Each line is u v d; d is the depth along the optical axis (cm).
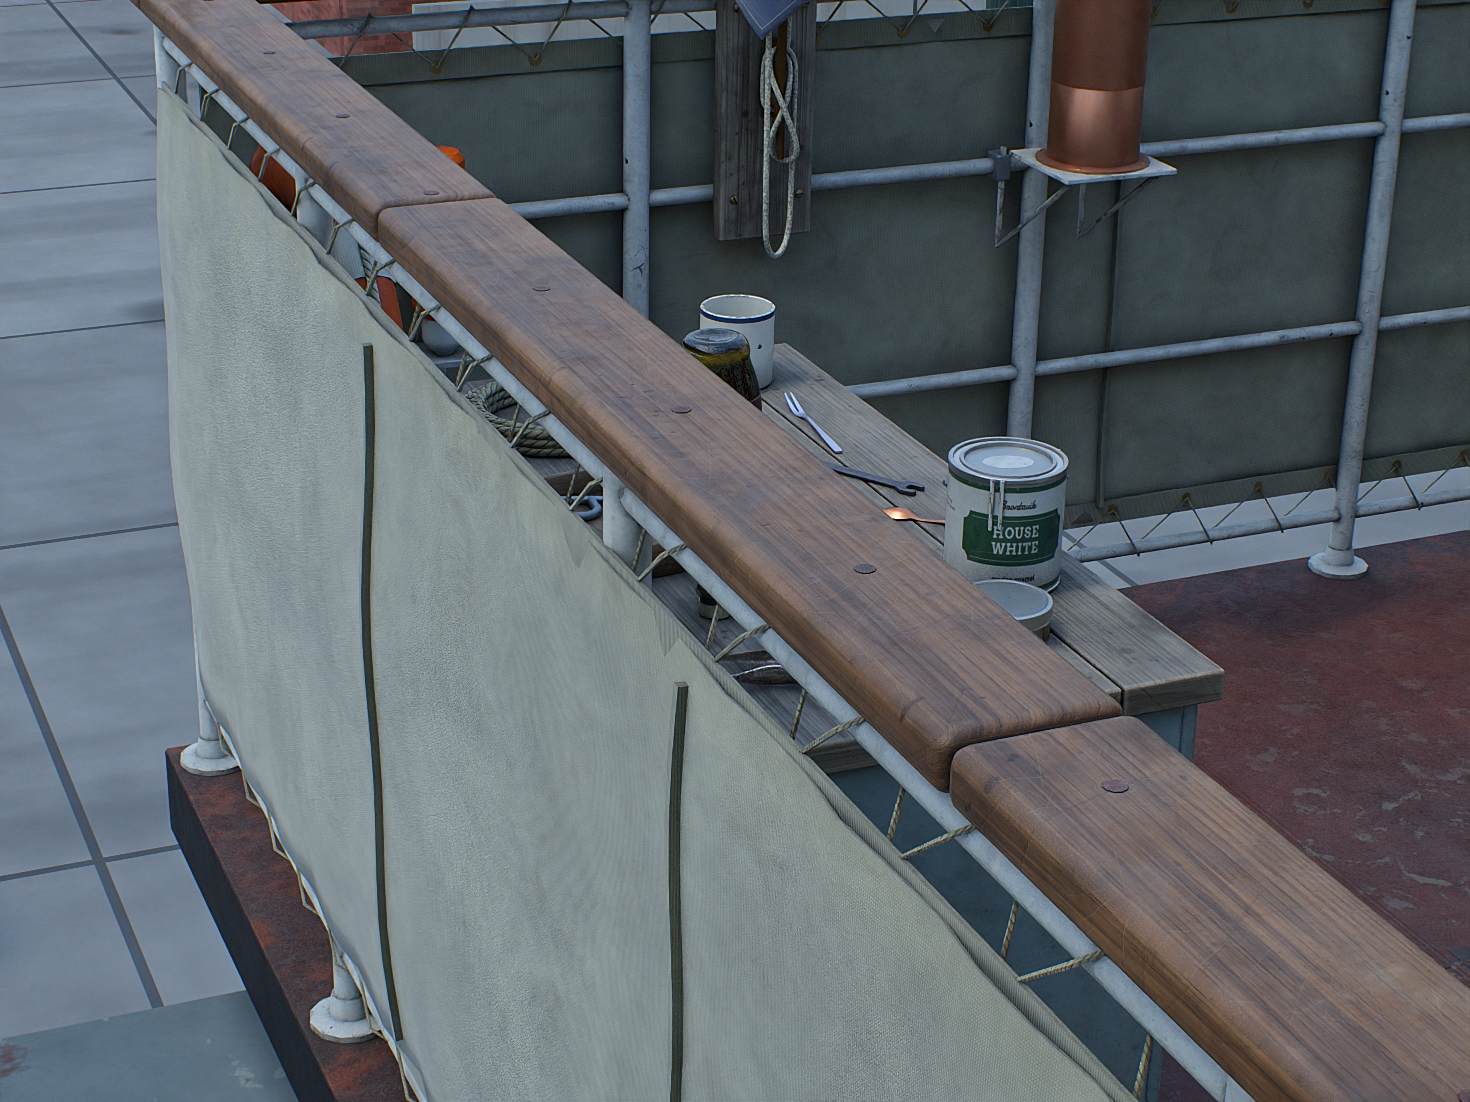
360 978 297.4
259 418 303.0
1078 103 368.9
